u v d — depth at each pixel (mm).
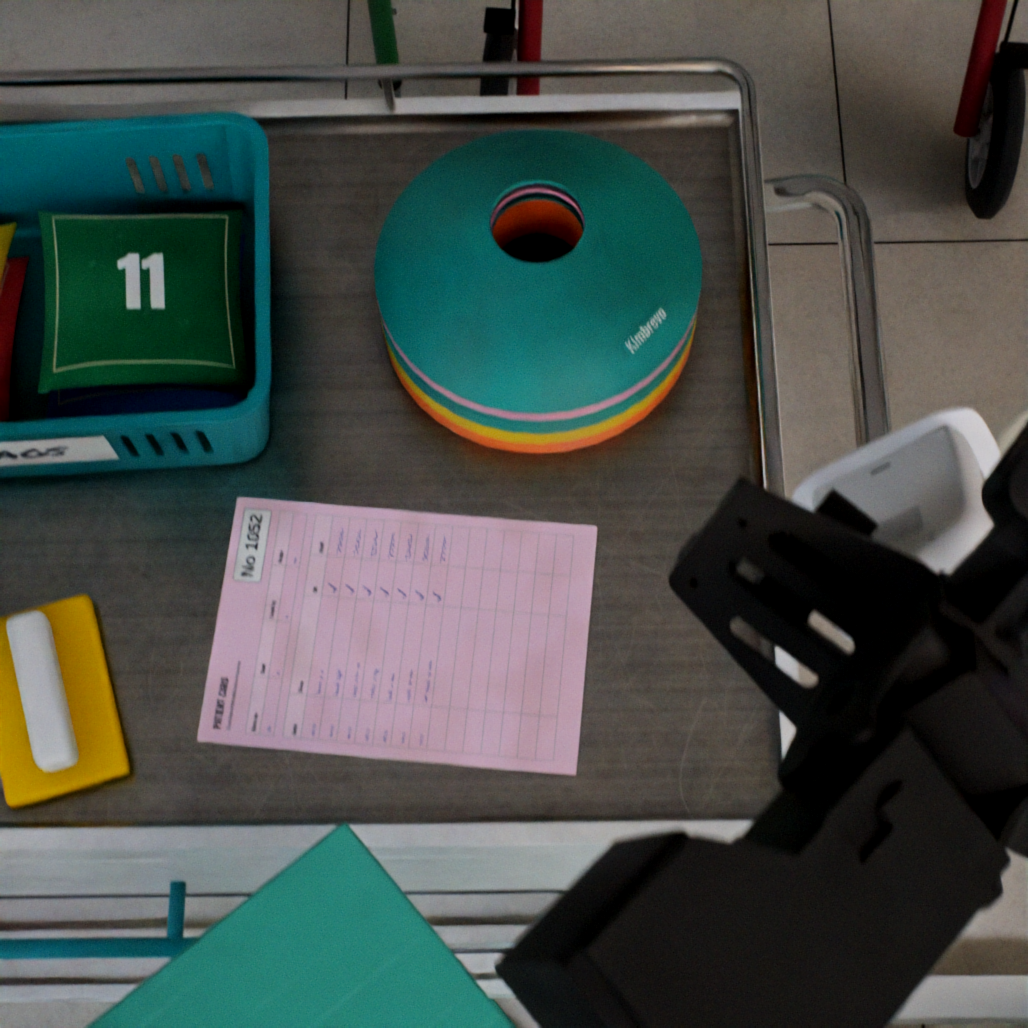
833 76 2160
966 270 2055
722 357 1057
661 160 1110
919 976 408
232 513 1026
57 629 988
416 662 989
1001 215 2082
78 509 1029
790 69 2165
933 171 2106
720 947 387
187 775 968
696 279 1012
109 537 1021
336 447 1040
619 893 385
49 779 955
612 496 1025
